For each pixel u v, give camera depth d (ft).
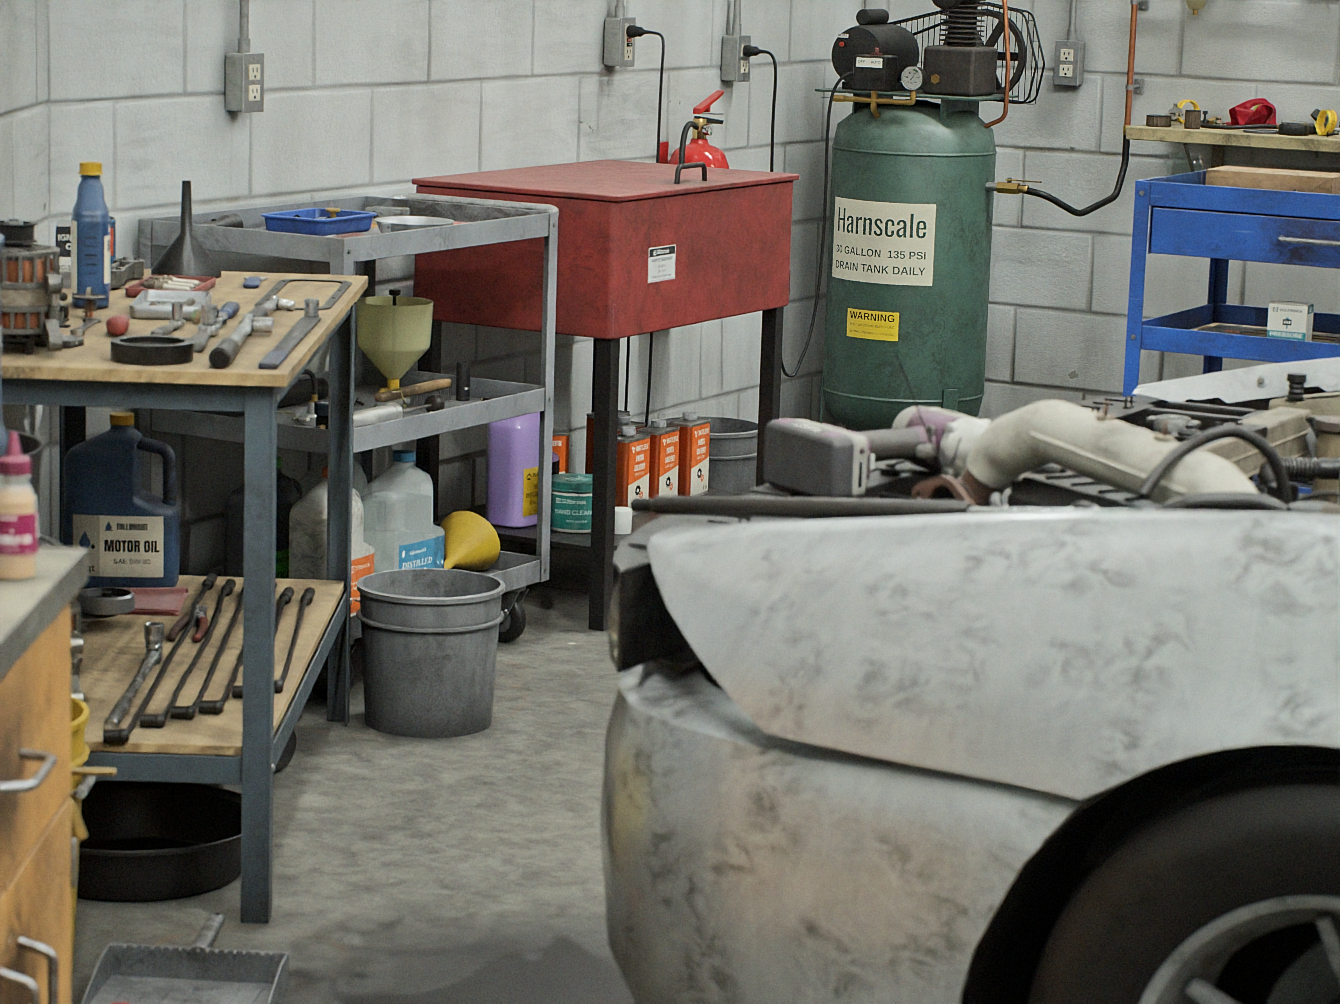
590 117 23.684
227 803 16.083
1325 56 25.475
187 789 16.219
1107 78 26.413
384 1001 13.968
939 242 25.675
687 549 11.125
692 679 11.422
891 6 27.288
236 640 16.940
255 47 20.040
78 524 17.988
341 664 18.640
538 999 14.056
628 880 11.290
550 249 20.392
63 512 18.410
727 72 25.301
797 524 10.870
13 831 9.598
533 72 22.925
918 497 11.848
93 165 16.402
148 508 17.984
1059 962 10.221
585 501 21.592
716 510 11.398
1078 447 11.213
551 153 23.258
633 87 24.181
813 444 12.310
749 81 25.801
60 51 18.441
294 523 19.024
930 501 10.862
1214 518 9.933
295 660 16.537
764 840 10.740
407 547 19.716
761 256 22.508
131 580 18.048
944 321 25.818
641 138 24.376
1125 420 15.066
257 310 15.921
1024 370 27.155
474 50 22.214
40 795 10.006
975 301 25.991
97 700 15.589
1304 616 9.679
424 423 19.374
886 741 10.374
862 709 10.425
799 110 26.607
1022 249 27.005
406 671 18.314
